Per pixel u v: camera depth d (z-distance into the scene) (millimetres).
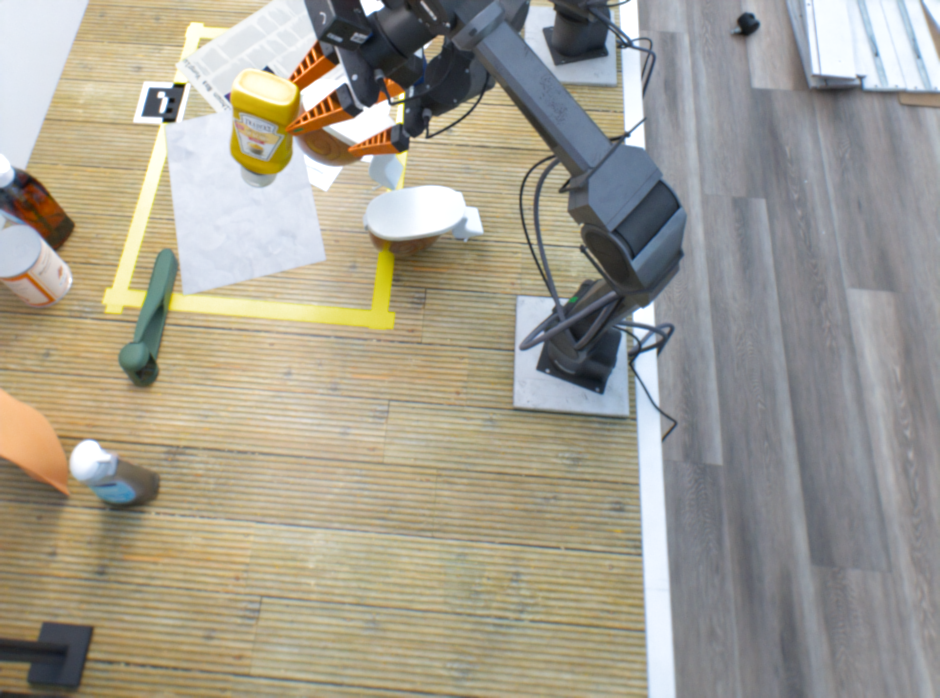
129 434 1129
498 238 1269
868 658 1704
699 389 1985
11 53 1285
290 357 1180
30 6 1331
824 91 2415
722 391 1982
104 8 1511
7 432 978
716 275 2132
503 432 1124
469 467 1101
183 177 1330
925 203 2228
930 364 2008
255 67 1437
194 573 1042
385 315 1209
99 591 1033
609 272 821
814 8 2456
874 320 2066
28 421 1044
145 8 1510
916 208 2220
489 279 1235
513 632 1005
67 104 1405
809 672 1693
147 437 1126
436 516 1072
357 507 1078
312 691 977
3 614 1022
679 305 2092
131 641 1005
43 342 1196
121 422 1137
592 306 827
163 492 1091
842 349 2030
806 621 1739
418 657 993
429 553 1050
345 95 859
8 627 1015
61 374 1172
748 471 1890
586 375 1137
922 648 1712
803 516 1841
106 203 1308
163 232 1282
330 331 1198
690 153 2316
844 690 1677
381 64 856
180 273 1247
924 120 2360
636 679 979
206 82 1424
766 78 2441
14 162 1311
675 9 2578
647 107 2395
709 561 1798
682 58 2482
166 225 1288
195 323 1207
